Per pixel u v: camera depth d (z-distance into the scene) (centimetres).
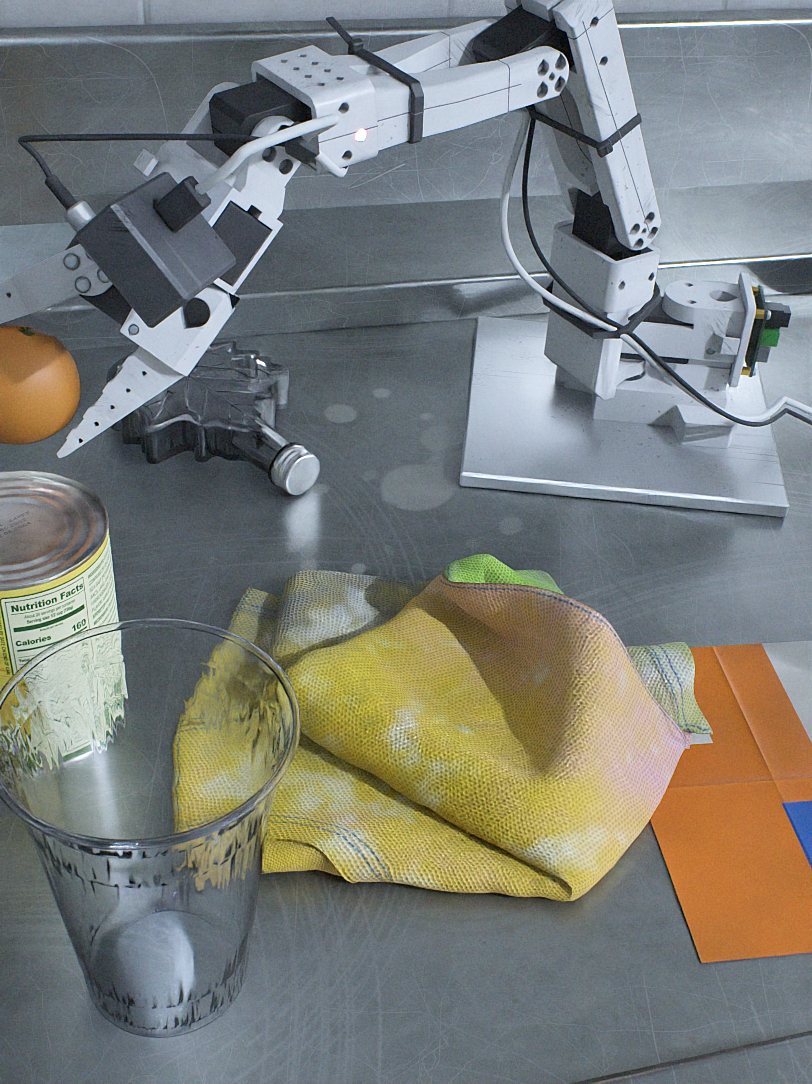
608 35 59.6
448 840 52.5
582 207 69.6
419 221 92.0
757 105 96.9
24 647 51.1
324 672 56.3
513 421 76.6
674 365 75.7
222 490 71.5
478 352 82.5
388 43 87.3
